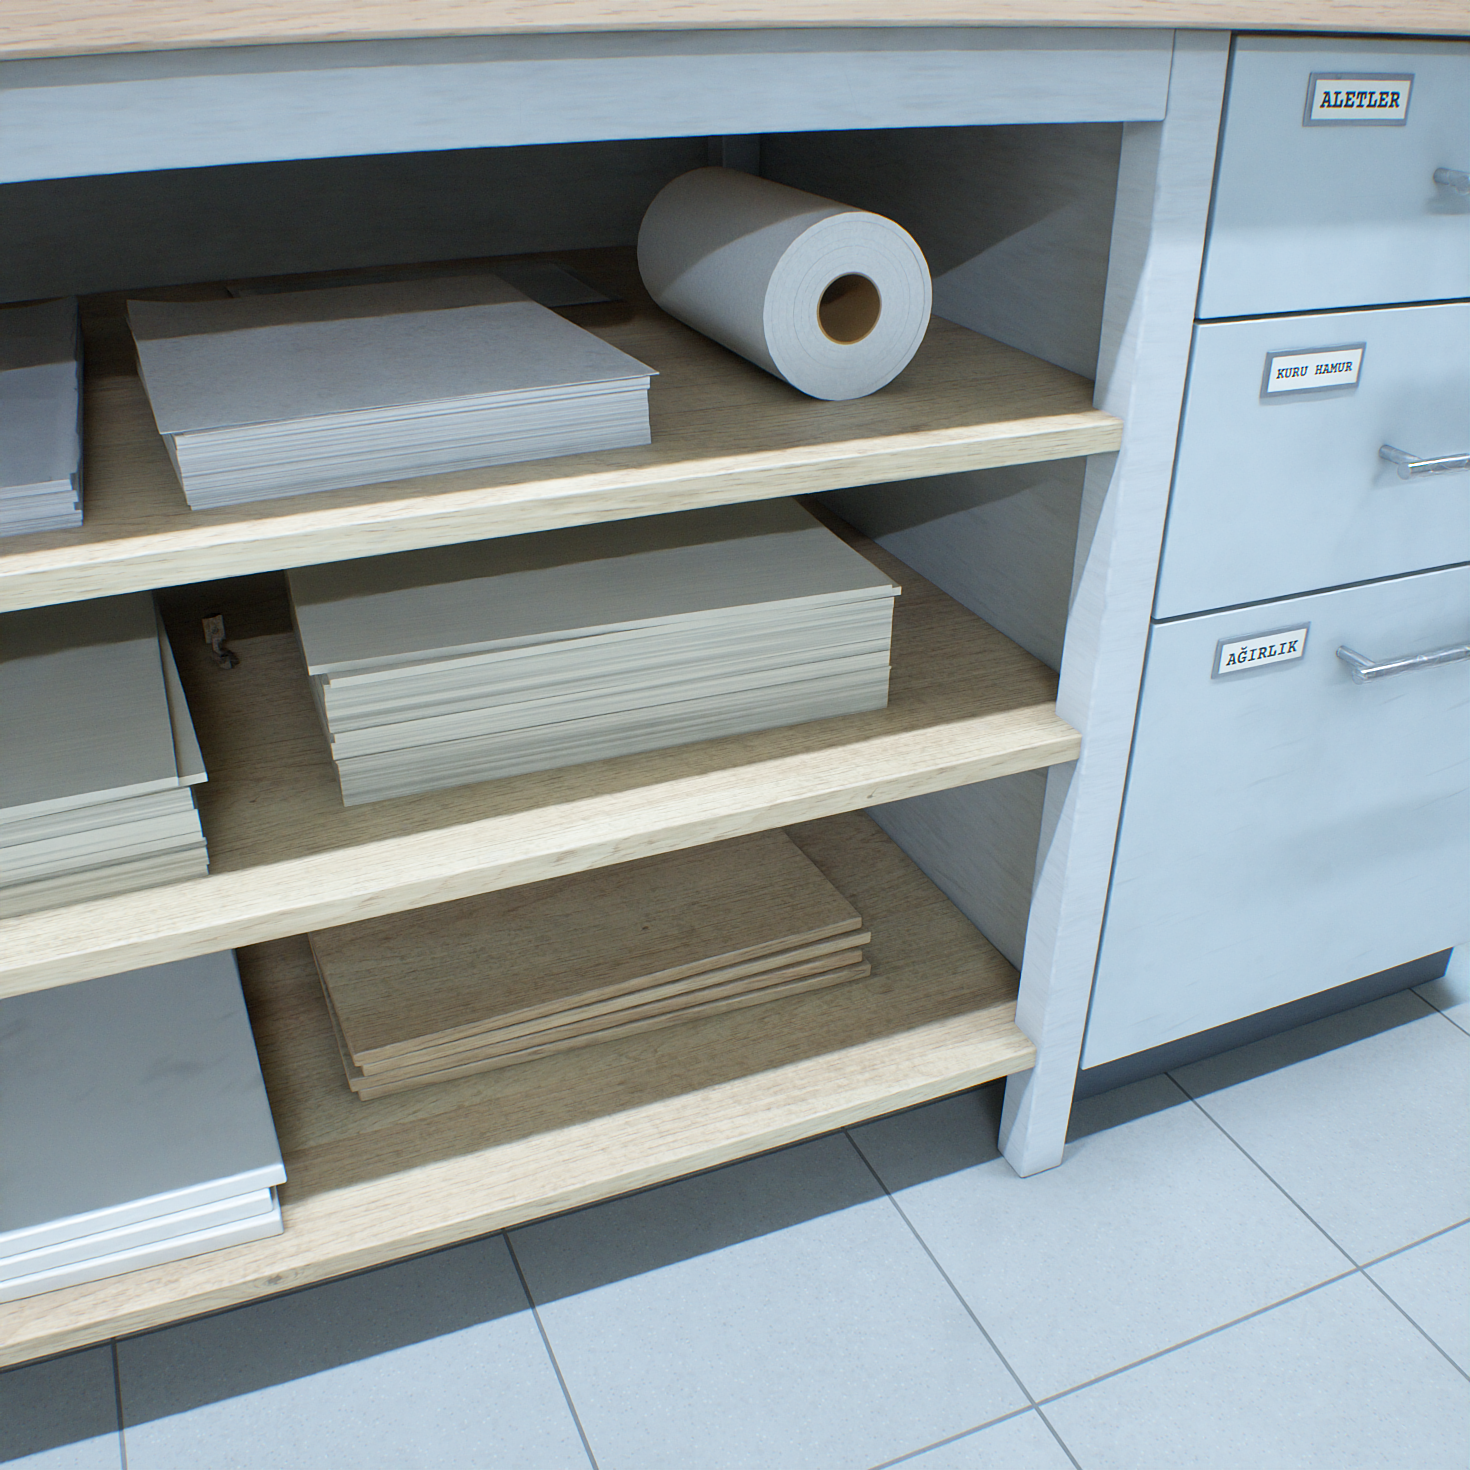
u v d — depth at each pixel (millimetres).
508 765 930
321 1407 992
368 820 888
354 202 1307
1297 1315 1057
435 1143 1030
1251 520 947
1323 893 1166
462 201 1343
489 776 929
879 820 1408
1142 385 863
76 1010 1082
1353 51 812
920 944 1237
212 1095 1003
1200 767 1037
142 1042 1051
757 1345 1042
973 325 1086
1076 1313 1064
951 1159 1205
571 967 1133
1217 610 980
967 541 1156
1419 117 851
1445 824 1191
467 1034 1076
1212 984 1162
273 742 974
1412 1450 952
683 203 992
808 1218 1149
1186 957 1132
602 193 1390
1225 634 986
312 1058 1109
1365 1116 1241
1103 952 1090
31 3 538
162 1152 954
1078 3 703
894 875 1329
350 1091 1077
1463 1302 1062
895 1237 1131
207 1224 934
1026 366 987
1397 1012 1364
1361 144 844
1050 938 1071
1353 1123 1234
